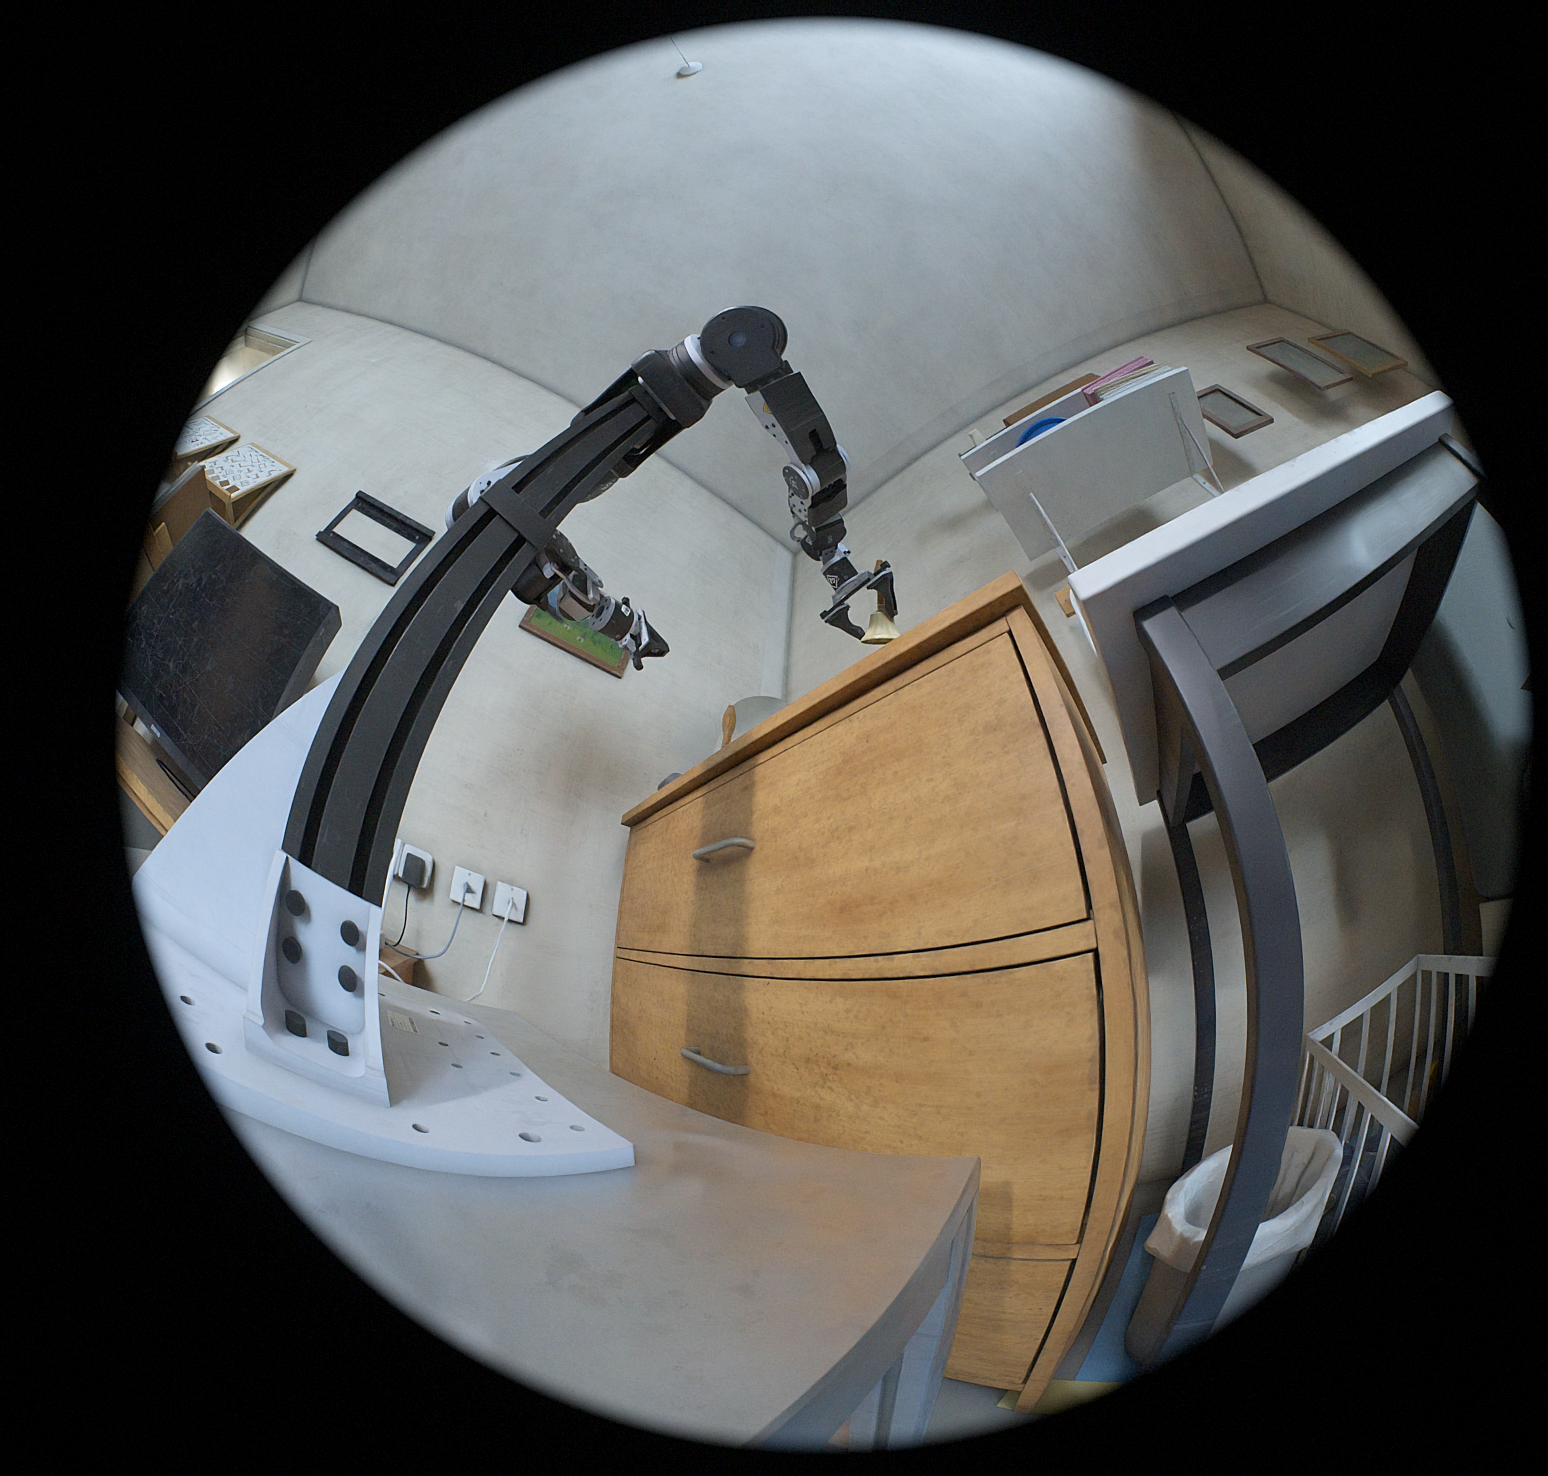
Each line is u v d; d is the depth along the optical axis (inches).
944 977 9.49
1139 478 23.32
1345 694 8.46
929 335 43.39
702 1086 13.62
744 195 18.87
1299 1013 1.98
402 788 4.43
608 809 35.92
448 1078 2.83
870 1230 2.14
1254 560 5.31
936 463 59.63
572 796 33.52
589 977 27.62
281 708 7.42
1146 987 12.33
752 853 17.53
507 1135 2.26
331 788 2.97
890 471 67.20
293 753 2.22
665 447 60.45
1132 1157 4.56
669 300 35.61
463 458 30.23
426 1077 2.39
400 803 4.33
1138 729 12.31
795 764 17.75
